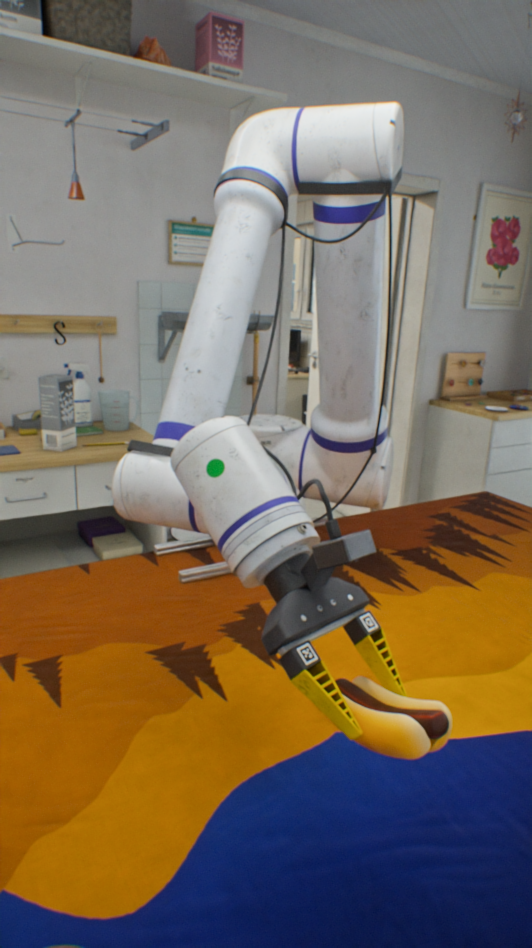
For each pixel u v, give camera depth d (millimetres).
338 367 1078
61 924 560
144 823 670
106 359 2495
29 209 2204
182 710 854
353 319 1016
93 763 751
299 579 583
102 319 2423
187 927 562
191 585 1219
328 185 897
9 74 2061
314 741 805
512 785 746
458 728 842
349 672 958
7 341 2289
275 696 892
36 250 2253
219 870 619
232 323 840
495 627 1111
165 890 596
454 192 3166
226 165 909
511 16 2367
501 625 1119
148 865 621
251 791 720
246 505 593
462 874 627
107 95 2229
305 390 5713
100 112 2232
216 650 1001
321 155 874
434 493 3540
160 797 705
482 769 770
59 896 586
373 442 1161
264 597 1183
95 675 922
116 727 815
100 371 2443
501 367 3729
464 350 3526
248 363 2834
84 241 2328
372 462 1187
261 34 2446
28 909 572
